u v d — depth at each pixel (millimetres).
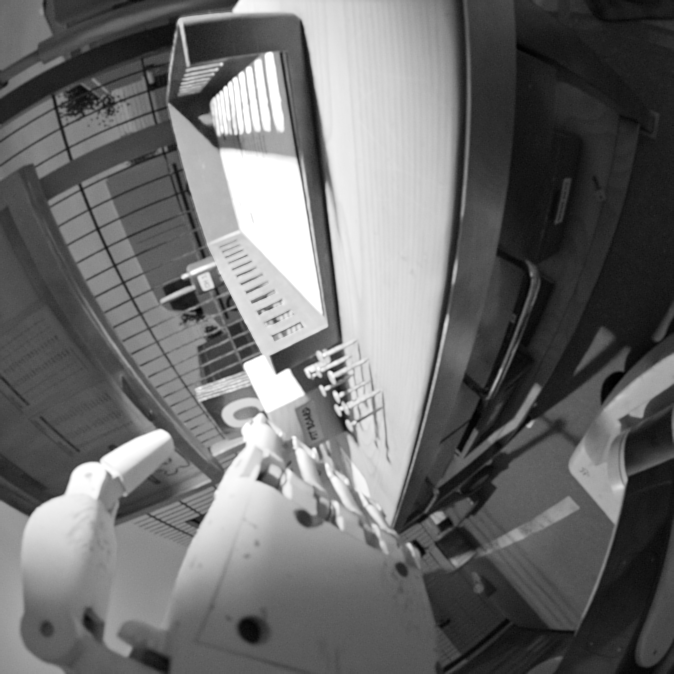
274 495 70
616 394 418
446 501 1335
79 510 51
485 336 275
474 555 1947
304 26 105
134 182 5398
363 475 435
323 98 129
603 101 208
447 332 143
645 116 250
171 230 6563
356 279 191
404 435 225
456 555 1904
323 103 131
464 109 75
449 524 1808
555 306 600
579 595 897
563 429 890
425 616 61
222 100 265
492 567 1730
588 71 136
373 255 160
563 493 951
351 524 83
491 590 1776
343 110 121
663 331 468
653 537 180
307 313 298
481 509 1626
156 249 6610
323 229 191
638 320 533
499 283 232
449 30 57
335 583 55
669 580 118
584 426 796
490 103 76
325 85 121
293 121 158
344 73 105
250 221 370
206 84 264
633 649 88
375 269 165
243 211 386
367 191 138
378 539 90
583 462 465
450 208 100
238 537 53
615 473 328
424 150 95
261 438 106
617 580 189
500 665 1117
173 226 6535
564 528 974
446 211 101
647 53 196
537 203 198
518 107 131
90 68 293
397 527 478
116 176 5073
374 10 70
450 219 103
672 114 237
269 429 119
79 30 160
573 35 106
